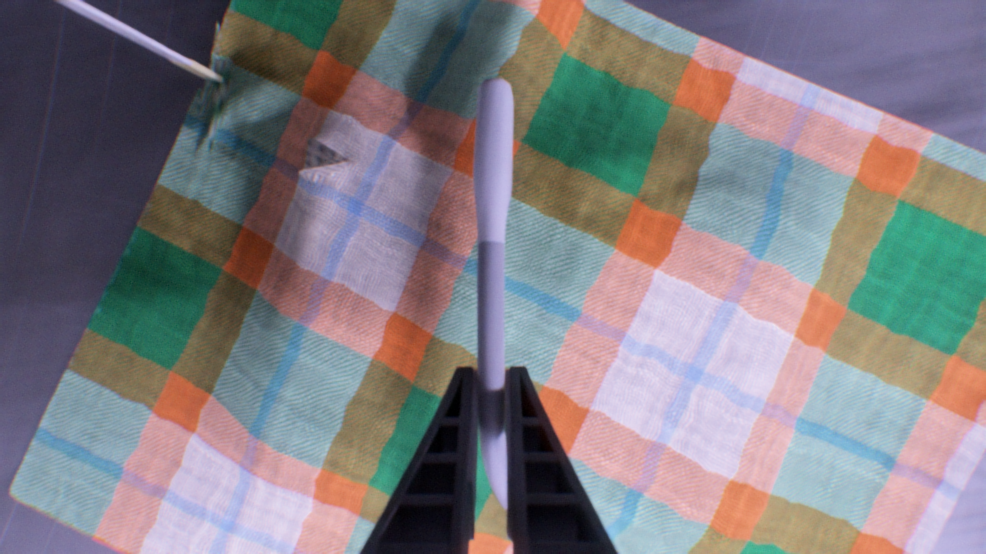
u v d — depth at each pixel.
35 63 0.236
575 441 0.217
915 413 0.229
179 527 0.240
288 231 0.222
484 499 0.219
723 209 0.213
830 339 0.225
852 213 0.224
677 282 0.214
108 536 0.241
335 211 0.217
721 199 0.214
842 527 0.232
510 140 0.174
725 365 0.215
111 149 0.236
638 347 0.216
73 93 0.236
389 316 0.218
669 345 0.215
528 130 0.213
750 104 0.226
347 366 0.219
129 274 0.236
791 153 0.224
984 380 0.228
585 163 0.210
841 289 0.223
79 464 0.240
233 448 0.230
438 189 0.210
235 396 0.228
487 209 0.162
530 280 0.215
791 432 0.223
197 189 0.234
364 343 0.219
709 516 0.216
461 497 0.132
